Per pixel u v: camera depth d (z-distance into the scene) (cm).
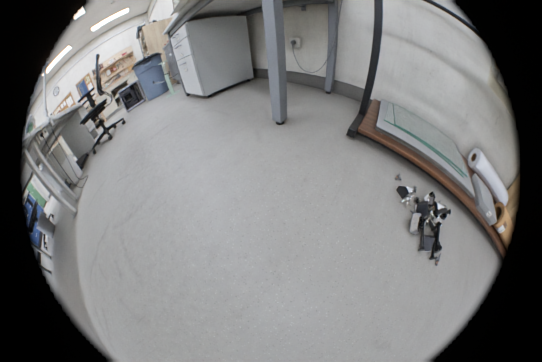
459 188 23.1
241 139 58.1
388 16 27.3
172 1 84.4
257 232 33.4
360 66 65.2
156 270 25.3
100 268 18.8
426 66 32.0
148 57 110.2
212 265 28.0
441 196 30.0
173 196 41.7
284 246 30.7
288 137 56.6
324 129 59.1
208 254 29.8
